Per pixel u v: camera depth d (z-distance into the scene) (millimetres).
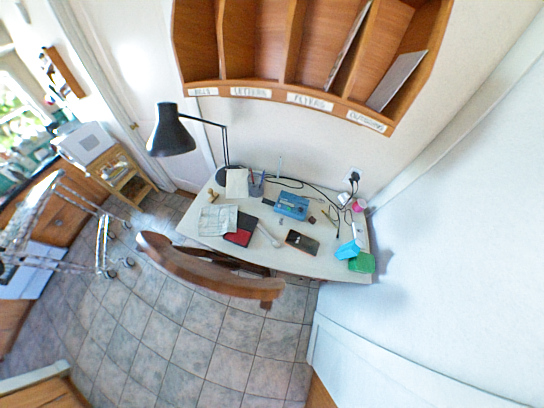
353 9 114
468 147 162
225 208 532
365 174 538
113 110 452
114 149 664
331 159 535
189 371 446
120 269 741
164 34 215
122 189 974
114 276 668
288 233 501
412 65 115
